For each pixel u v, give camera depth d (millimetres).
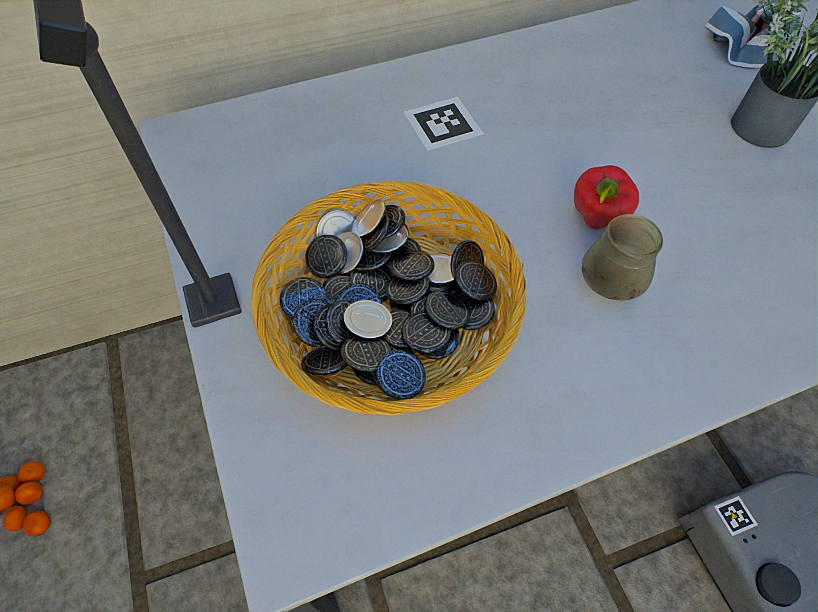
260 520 598
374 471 625
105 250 1319
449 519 599
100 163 1137
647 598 1229
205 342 706
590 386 679
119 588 1233
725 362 697
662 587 1240
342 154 877
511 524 1312
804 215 819
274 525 595
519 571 1255
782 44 786
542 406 665
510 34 1039
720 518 1161
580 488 1349
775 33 777
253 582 567
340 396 600
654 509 1326
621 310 734
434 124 913
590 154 881
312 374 654
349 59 1142
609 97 950
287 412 660
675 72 986
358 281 713
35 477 1333
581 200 764
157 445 1397
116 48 974
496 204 827
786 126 855
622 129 910
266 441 642
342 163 867
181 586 1235
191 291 731
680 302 741
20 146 1054
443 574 1251
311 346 662
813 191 844
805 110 834
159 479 1354
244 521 597
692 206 827
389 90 956
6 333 1423
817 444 1409
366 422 654
